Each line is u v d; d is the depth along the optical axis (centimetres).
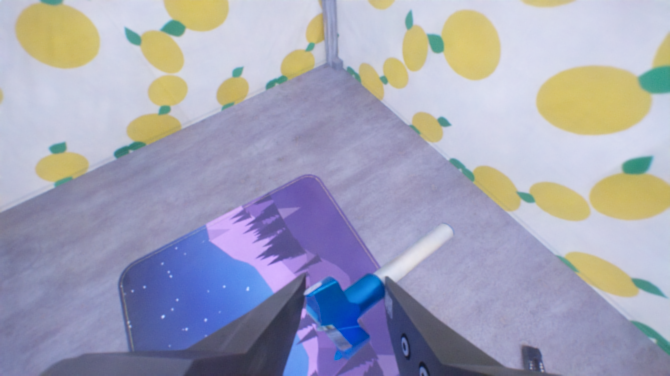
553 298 30.6
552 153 26.5
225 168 41.0
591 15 18.9
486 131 31.8
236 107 47.6
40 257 34.6
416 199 37.5
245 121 45.9
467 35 27.4
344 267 32.9
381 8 35.5
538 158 28.1
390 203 37.2
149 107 39.6
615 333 28.7
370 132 43.9
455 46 29.2
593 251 28.5
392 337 10.0
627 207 23.5
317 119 45.7
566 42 20.9
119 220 37.0
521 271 32.2
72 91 32.8
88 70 32.2
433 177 39.2
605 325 29.1
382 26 37.1
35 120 32.7
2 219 37.5
